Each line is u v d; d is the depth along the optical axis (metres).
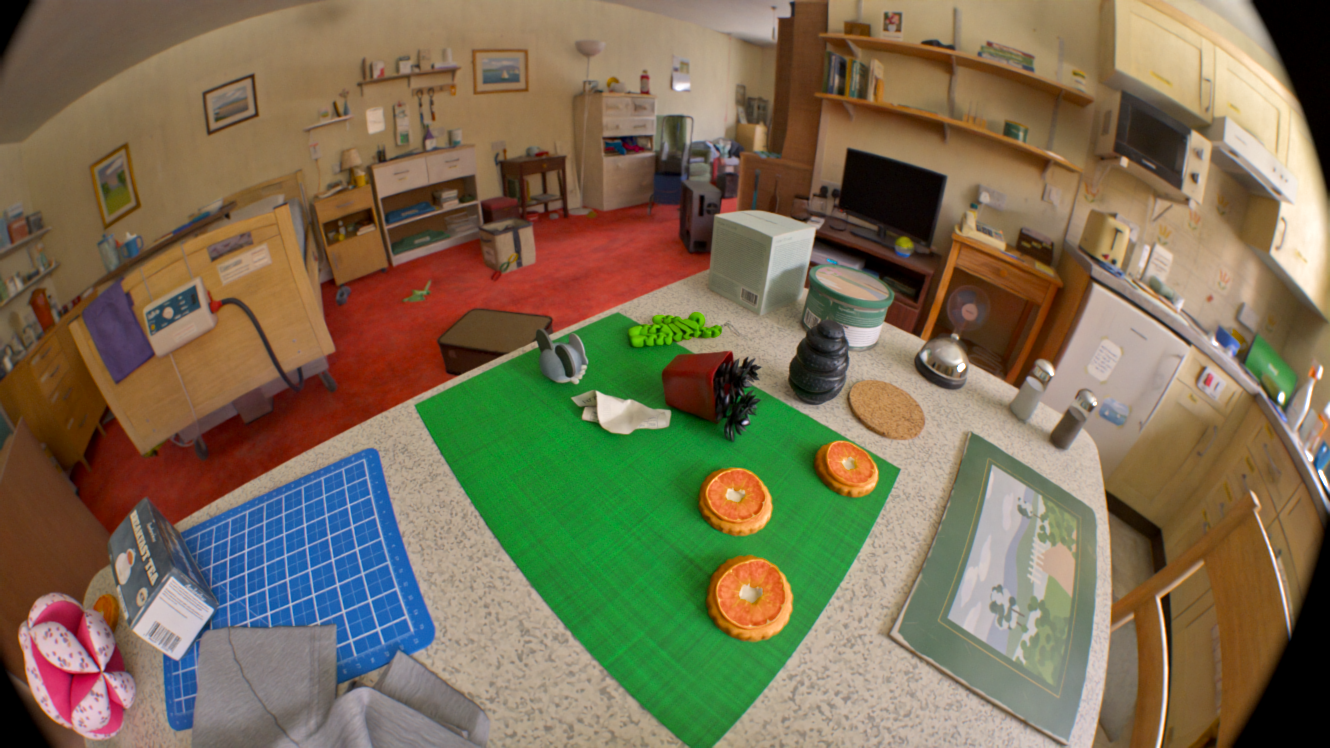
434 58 2.471
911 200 1.426
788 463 0.340
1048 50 0.732
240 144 1.662
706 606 0.234
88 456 0.744
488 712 0.167
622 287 2.390
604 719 0.171
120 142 0.782
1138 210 0.689
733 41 4.659
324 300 2.352
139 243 1.236
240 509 0.245
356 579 0.224
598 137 3.585
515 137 3.397
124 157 0.865
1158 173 0.440
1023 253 1.132
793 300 0.613
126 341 0.541
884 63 1.378
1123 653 0.351
